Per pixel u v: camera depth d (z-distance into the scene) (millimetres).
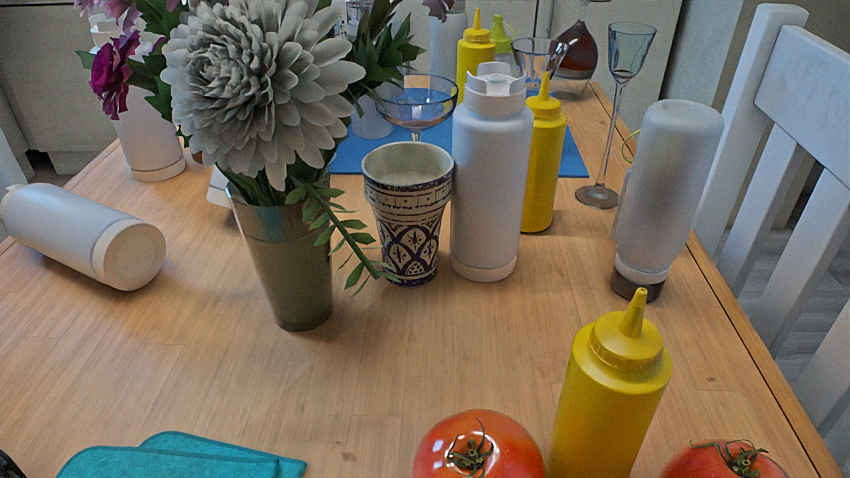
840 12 1506
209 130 287
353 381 467
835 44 1560
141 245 550
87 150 2134
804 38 510
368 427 430
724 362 483
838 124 459
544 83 561
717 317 530
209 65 261
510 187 508
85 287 566
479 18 772
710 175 662
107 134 2093
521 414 440
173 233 646
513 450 329
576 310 539
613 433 309
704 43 1721
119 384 462
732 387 460
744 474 317
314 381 467
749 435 422
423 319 529
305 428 429
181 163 767
